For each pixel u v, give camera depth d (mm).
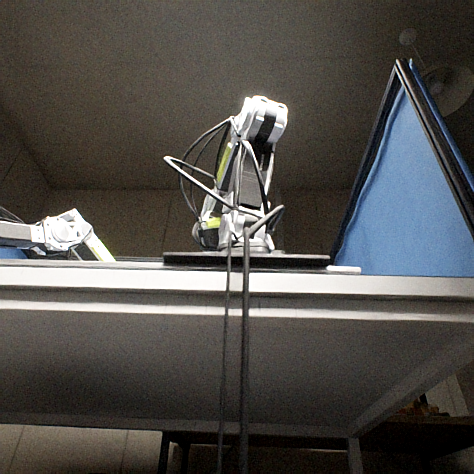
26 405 1048
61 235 898
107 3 1833
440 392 1854
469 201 552
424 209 741
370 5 1785
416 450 1608
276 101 2212
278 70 2060
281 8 1813
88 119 2375
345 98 2175
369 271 1064
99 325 575
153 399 925
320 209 2647
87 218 2707
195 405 954
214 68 2069
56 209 2779
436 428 1248
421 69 2019
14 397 978
